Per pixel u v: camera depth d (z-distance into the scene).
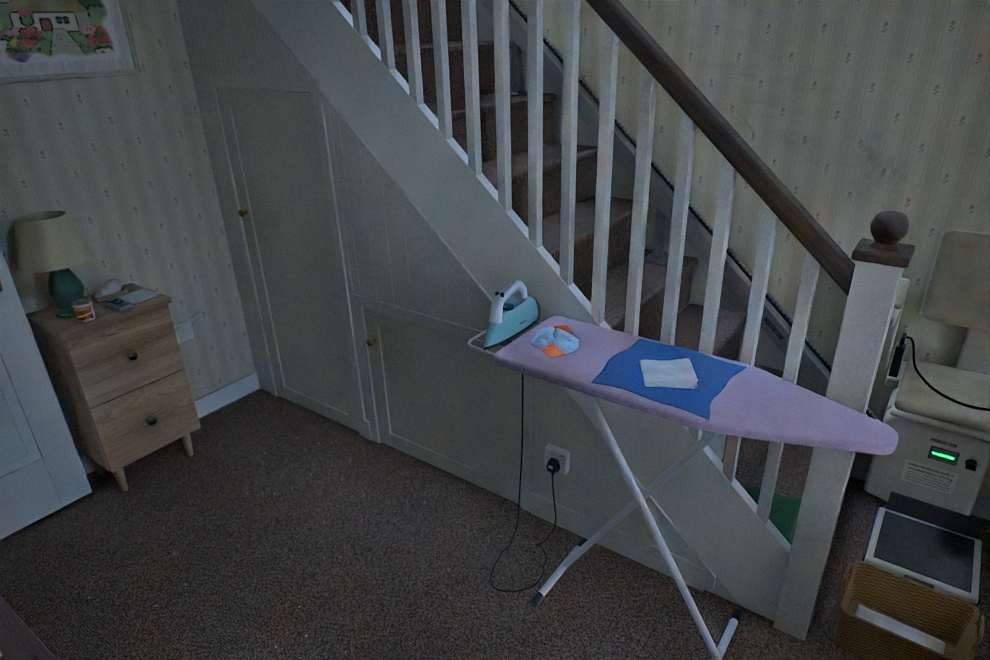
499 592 2.093
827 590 2.070
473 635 1.948
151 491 2.593
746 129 2.345
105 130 2.464
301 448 2.837
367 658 1.884
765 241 1.570
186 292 2.886
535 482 2.363
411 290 2.372
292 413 3.098
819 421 1.418
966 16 1.880
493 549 2.265
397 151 2.163
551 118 2.738
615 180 2.687
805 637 1.915
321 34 2.169
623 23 1.563
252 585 2.142
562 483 2.282
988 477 2.300
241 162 2.706
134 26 2.460
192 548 2.301
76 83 2.349
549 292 2.009
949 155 2.025
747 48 2.246
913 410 1.920
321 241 2.590
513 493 2.459
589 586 2.107
